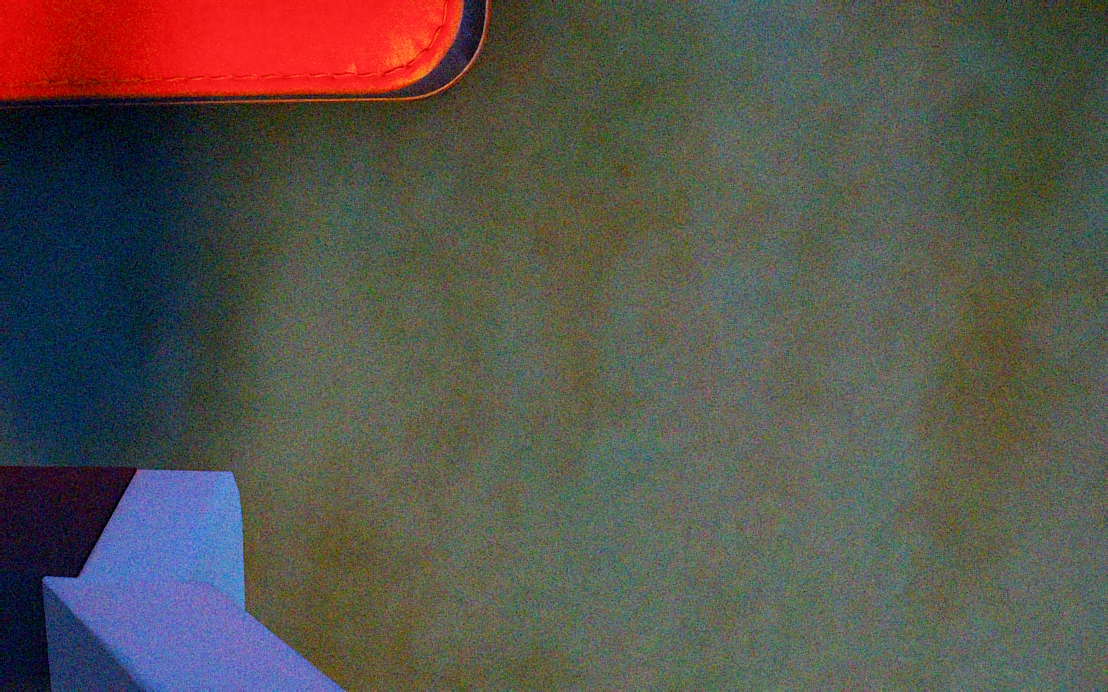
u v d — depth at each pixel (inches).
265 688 2.68
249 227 9.14
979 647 8.36
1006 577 8.32
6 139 9.45
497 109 8.81
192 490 3.56
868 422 8.44
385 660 9.05
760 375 8.56
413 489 8.98
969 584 8.36
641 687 8.75
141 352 9.31
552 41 8.73
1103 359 8.17
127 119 9.28
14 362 9.49
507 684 8.91
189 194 9.21
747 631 8.62
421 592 8.99
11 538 3.31
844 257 8.44
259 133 9.11
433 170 8.90
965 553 8.36
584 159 8.72
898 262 8.38
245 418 9.18
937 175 8.32
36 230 9.43
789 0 8.45
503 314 8.84
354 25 8.26
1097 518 8.21
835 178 8.44
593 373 8.75
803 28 8.44
